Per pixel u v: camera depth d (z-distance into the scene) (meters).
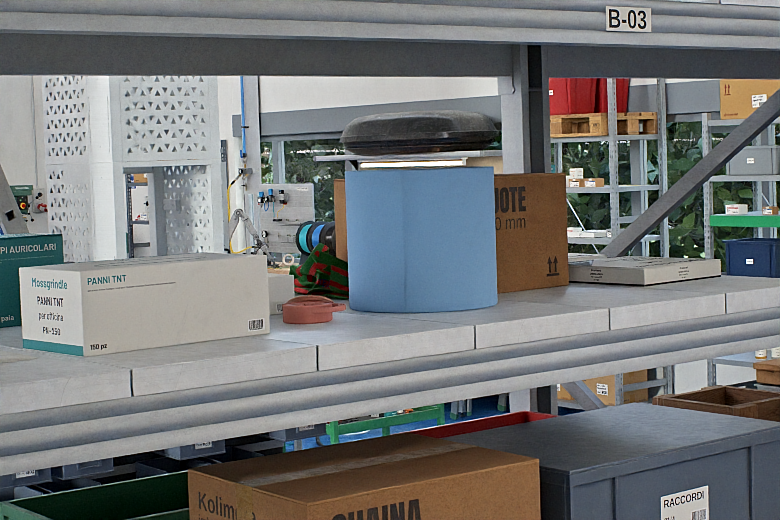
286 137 13.740
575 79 10.089
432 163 11.456
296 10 2.186
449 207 2.611
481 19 2.402
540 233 2.988
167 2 2.056
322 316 2.511
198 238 8.728
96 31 1.996
